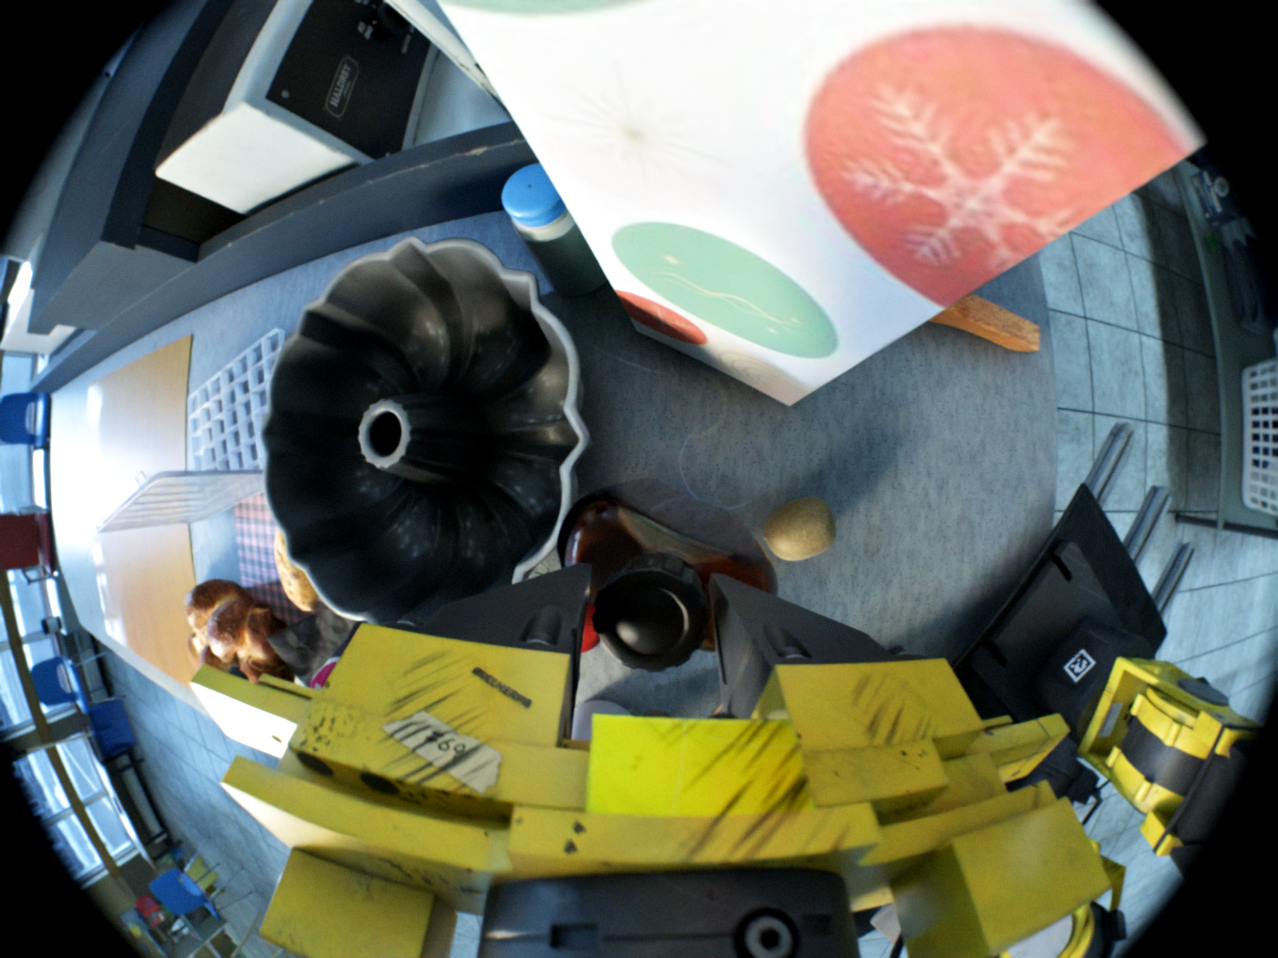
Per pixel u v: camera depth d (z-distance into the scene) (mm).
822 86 51
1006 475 288
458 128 327
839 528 314
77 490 529
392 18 243
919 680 77
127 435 460
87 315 305
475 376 340
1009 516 290
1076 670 223
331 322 293
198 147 187
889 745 63
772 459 319
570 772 58
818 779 58
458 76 323
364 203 291
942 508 300
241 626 355
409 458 266
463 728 63
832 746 65
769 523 294
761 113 64
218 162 215
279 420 287
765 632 103
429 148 255
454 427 293
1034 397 278
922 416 298
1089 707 194
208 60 174
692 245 141
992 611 296
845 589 316
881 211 74
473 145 250
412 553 354
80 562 548
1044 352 273
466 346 346
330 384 327
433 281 299
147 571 467
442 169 266
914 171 57
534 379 333
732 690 106
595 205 139
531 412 340
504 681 73
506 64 72
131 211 202
